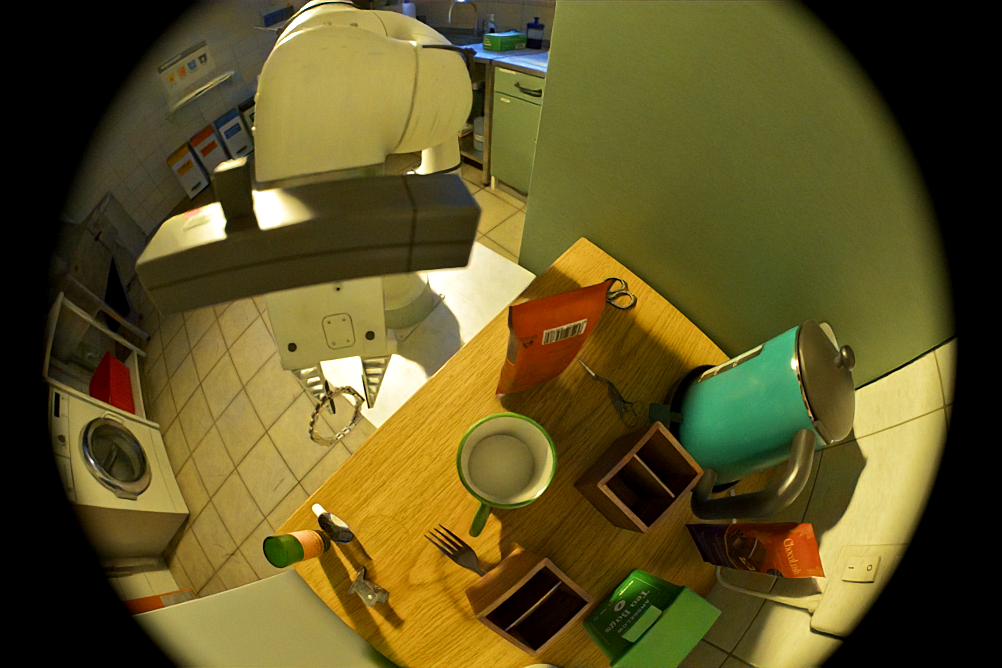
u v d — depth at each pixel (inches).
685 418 12.35
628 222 15.94
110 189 39.86
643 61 8.09
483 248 26.86
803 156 5.95
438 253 3.93
